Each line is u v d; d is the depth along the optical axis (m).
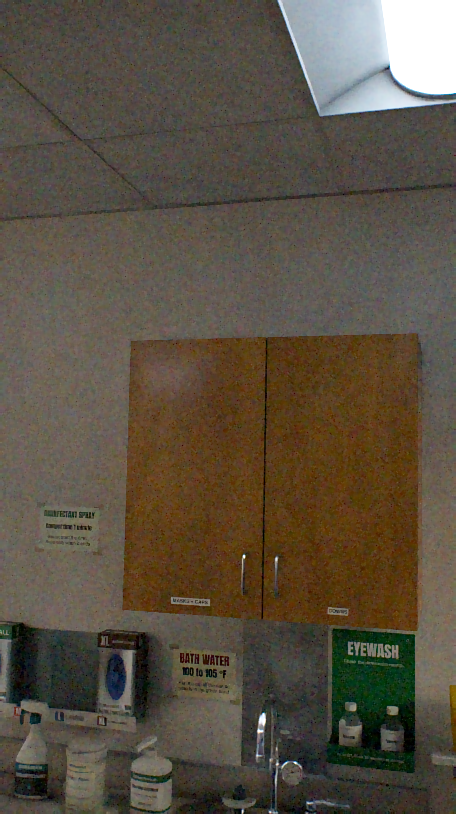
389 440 1.909
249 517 1.985
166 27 1.474
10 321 2.599
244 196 2.372
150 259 2.484
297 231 2.363
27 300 2.589
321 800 2.083
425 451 2.204
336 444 1.943
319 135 1.926
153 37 1.509
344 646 2.210
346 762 2.096
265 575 1.961
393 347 1.927
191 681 2.322
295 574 1.941
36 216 2.588
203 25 1.465
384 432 1.914
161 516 2.048
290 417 1.980
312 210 2.356
